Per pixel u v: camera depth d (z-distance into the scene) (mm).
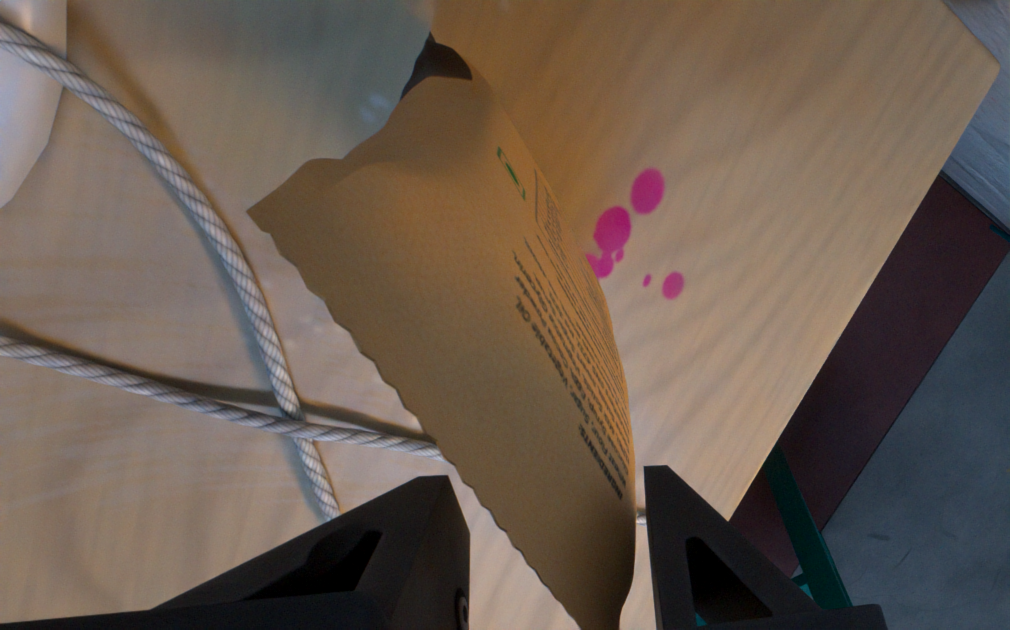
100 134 182
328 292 75
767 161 241
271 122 192
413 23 190
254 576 84
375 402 242
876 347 1303
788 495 1055
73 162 183
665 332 263
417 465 260
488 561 293
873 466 1464
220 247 200
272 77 187
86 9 169
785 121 235
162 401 216
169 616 67
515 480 105
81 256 194
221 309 212
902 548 1636
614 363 158
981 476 1589
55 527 231
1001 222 1129
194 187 190
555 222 158
